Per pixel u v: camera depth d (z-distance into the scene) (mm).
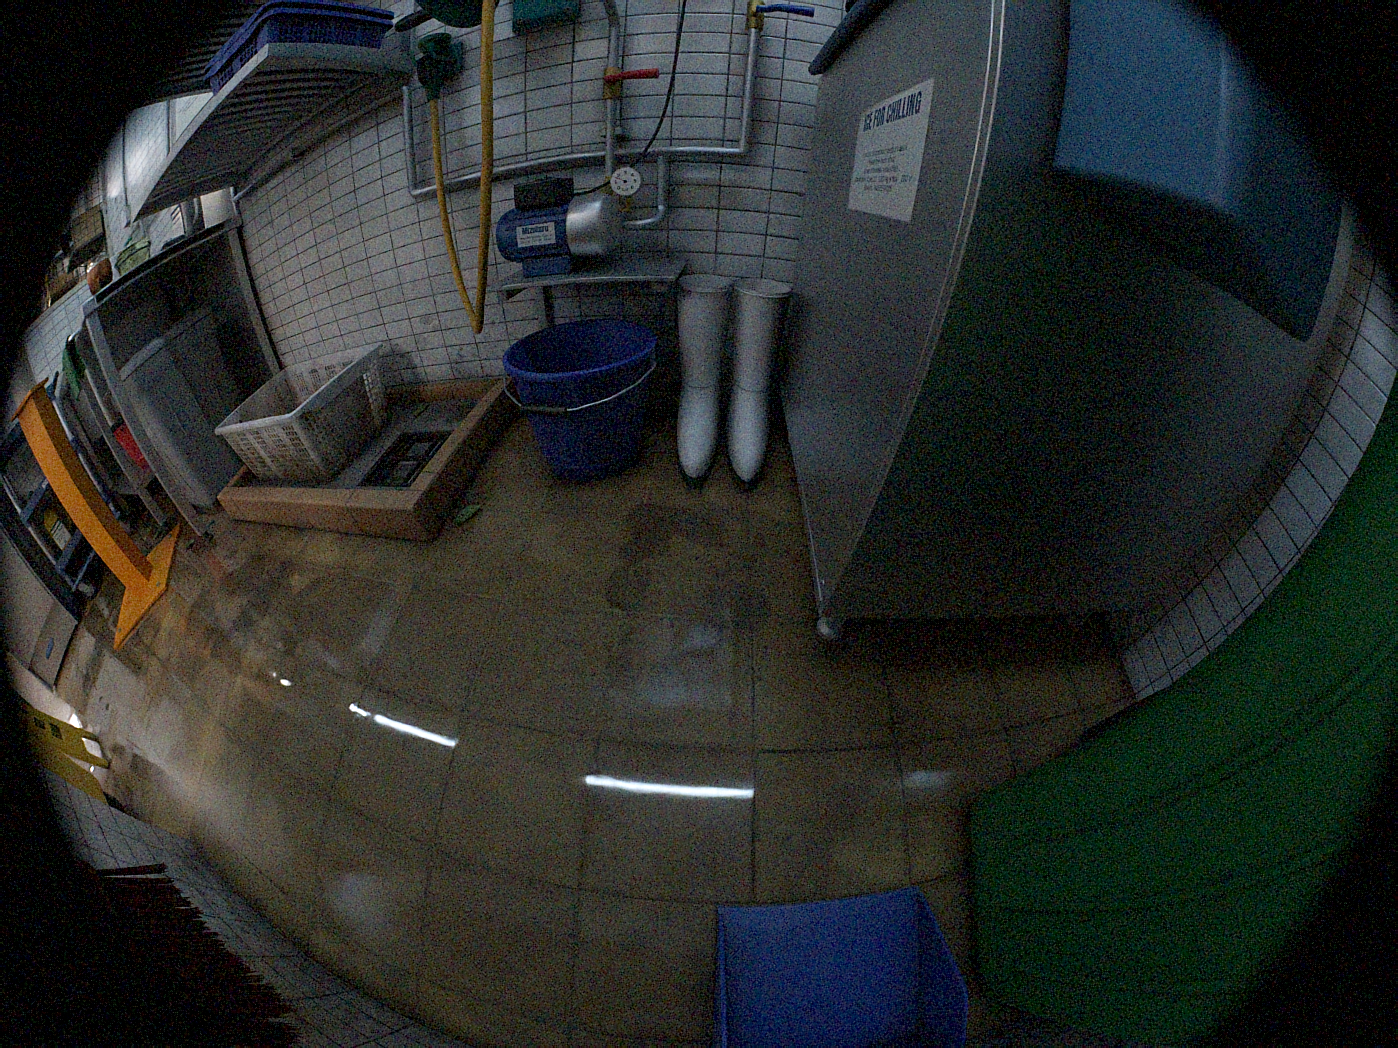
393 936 220
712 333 704
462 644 534
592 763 443
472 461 783
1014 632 598
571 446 718
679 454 826
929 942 259
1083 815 195
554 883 330
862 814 409
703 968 273
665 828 395
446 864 316
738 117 497
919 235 219
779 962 276
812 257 546
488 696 486
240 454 614
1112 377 208
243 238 425
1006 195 140
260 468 652
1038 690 517
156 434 370
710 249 712
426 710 454
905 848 373
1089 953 103
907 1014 202
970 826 359
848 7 190
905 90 174
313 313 698
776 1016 223
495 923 278
